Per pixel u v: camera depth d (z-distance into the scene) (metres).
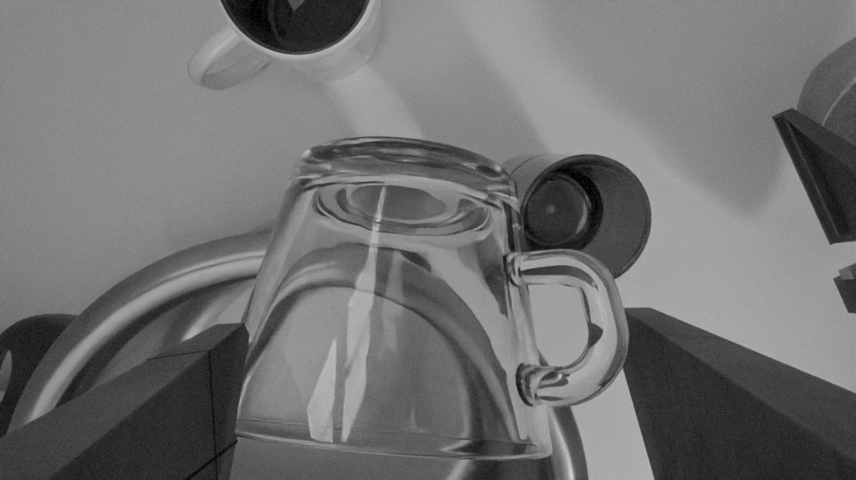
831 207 0.293
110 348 0.245
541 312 0.421
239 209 0.402
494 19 0.391
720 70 0.402
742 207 0.416
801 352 0.434
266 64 0.389
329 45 0.295
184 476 0.099
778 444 0.075
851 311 0.293
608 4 0.393
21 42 0.381
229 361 0.124
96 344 0.231
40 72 0.384
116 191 0.396
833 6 0.399
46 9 0.378
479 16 0.390
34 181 0.393
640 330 0.123
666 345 0.110
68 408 0.086
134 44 0.384
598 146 0.406
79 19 0.380
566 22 0.393
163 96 0.389
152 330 0.293
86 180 0.395
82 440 0.074
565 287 0.419
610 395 0.432
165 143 0.393
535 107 0.400
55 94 0.386
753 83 0.404
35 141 0.390
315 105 0.394
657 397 0.115
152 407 0.089
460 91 0.397
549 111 0.401
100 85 0.386
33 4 0.378
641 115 0.404
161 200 0.399
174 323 0.341
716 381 0.091
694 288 0.423
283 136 0.396
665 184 0.411
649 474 0.442
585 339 0.425
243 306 0.357
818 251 0.423
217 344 0.117
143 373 0.101
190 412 0.103
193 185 0.398
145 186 0.397
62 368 0.231
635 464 0.441
